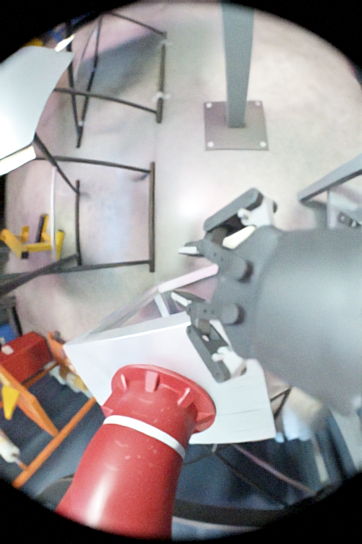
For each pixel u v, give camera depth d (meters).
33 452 0.532
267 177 0.667
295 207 0.657
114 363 0.265
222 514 0.218
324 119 0.500
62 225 1.044
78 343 0.290
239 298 0.096
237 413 0.219
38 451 0.561
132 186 0.851
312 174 0.598
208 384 0.221
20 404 0.694
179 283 0.732
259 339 0.054
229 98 0.444
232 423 0.227
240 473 0.491
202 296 0.860
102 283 1.024
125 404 0.199
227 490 0.471
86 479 0.088
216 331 0.139
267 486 0.446
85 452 0.129
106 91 0.767
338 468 0.337
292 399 0.820
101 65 0.724
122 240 0.927
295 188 0.639
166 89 0.682
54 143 0.955
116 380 0.261
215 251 0.114
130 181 0.849
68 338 1.265
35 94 0.097
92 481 0.086
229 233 0.137
